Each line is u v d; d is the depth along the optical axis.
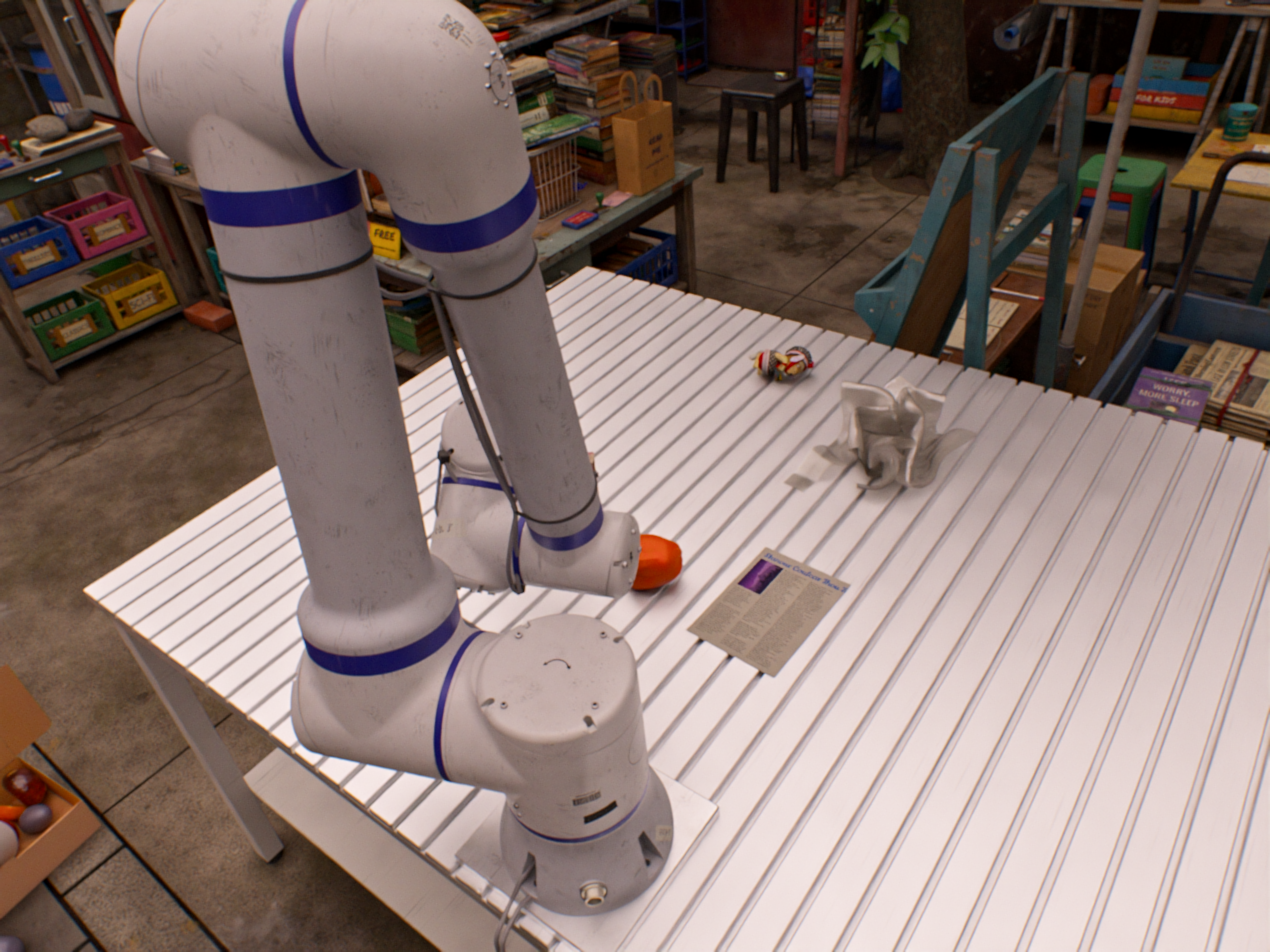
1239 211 4.026
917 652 1.256
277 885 1.957
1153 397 2.146
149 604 1.458
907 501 1.498
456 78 0.608
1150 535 1.410
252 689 1.304
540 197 3.170
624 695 0.869
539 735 0.841
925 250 1.764
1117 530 1.407
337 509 0.811
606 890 0.981
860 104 4.591
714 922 0.995
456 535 1.070
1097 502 1.459
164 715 2.340
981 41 5.211
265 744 2.243
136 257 4.622
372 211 3.213
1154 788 1.075
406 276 0.773
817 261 4.001
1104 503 1.456
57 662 2.515
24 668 2.508
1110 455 1.564
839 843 1.061
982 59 5.257
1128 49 4.798
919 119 4.396
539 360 0.813
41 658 2.532
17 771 2.113
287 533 1.566
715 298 3.817
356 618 0.870
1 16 4.250
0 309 3.663
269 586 1.467
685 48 6.083
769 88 4.450
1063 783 1.089
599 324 2.041
